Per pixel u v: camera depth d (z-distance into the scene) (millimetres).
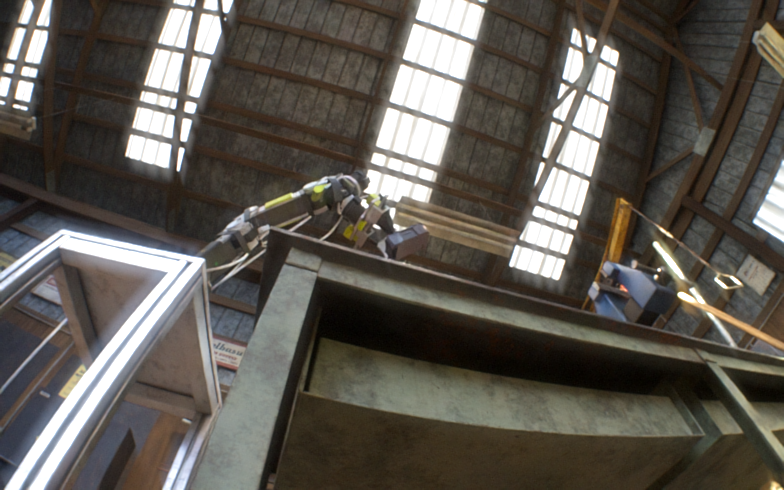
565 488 598
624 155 5344
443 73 4898
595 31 5051
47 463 225
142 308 446
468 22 4861
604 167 5372
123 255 542
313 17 4645
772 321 2625
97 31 4246
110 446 1844
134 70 4462
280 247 568
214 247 853
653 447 556
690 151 4372
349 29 4723
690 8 4503
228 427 277
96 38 4268
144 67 4476
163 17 4398
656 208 5022
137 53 4432
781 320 2522
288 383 702
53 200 4159
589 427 551
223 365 3308
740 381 775
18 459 1426
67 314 581
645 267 681
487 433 495
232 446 263
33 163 4432
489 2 4842
